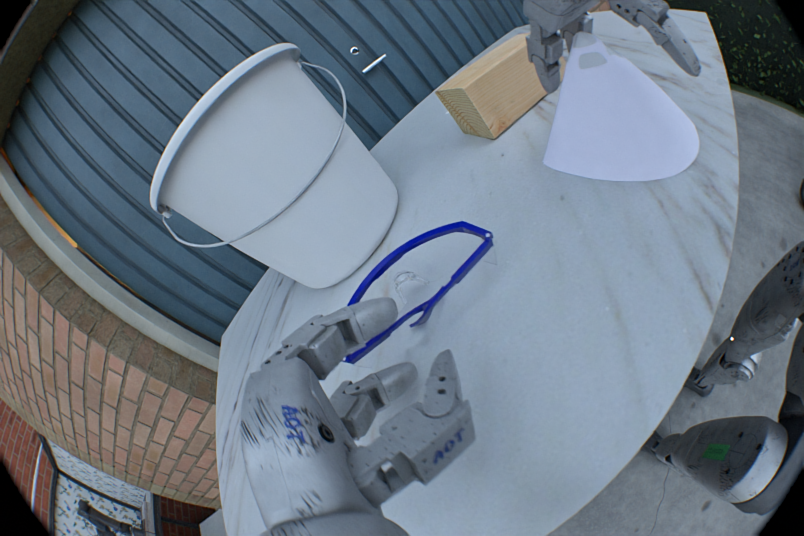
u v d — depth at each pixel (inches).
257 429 2.76
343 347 5.78
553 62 6.68
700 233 4.15
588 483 3.29
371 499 2.75
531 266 7.78
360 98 28.37
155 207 8.21
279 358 4.57
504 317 7.43
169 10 11.76
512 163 11.11
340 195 11.55
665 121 4.83
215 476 27.27
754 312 4.85
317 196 10.85
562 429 4.55
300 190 10.32
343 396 6.28
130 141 16.49
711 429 4.20
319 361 5.08
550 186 8.96
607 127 6.24
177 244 23.84
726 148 3.77
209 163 7.91
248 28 18.42
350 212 12.10
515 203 9.69
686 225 4.59
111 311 18.16
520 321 7.02
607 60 4.89
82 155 12.76
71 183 12.56
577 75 5.95
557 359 5.70
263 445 2.56
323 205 11.16
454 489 5.04
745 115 15.50
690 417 13.48
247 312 23.14
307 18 20.96
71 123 9.81
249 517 7.53
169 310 25.35
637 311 4.83
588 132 6.91
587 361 5.13
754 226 14.01
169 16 12.25
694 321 3.52
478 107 11.75
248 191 9.24
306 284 14.64
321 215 11.29
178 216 22.95
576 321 5.90
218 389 18.40
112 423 15.42
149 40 12.39
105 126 13.60
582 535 13.06
